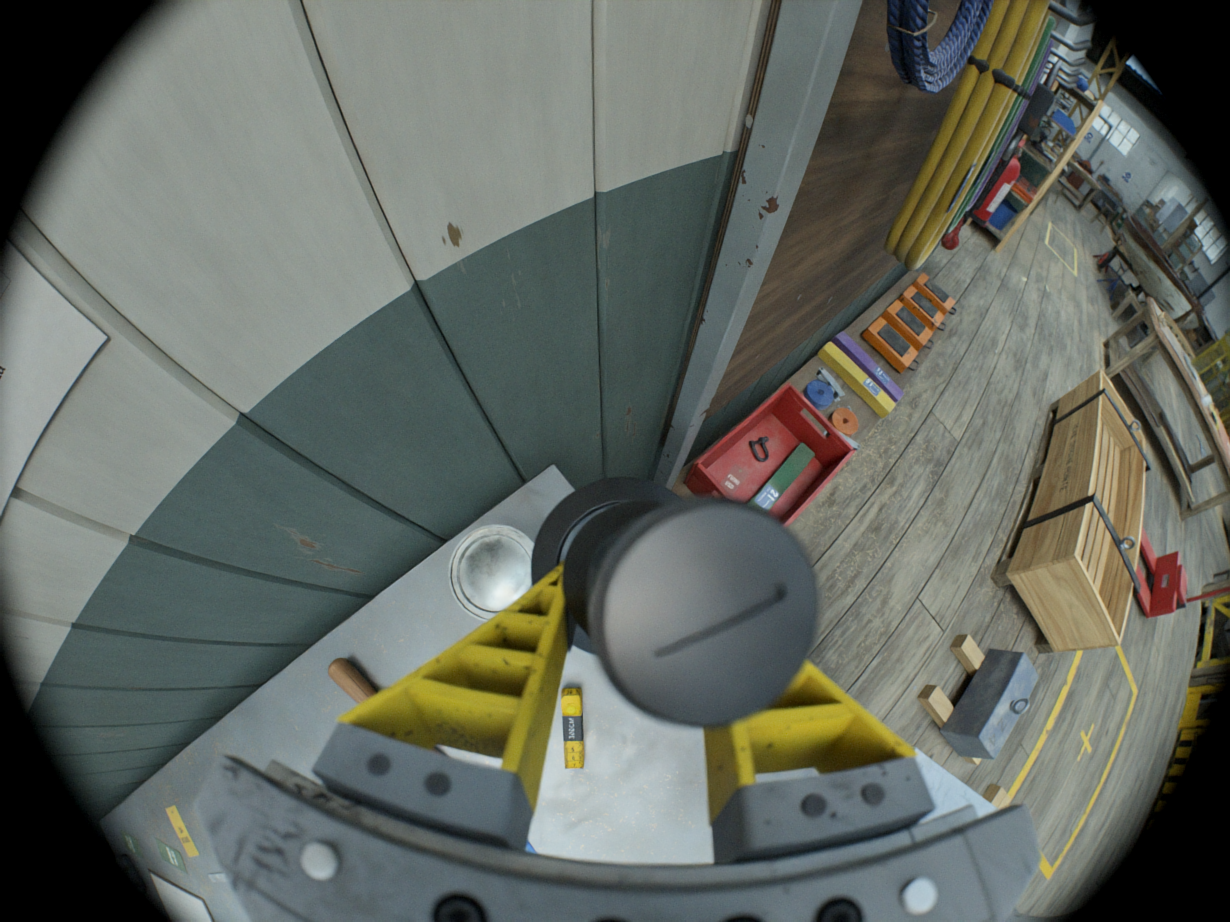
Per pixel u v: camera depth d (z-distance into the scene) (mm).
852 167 396
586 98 179
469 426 368
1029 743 942
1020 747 944
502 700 68
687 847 328
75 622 107
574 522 131
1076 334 2034
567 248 277
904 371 1361
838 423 1216
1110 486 1158
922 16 129
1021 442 1558
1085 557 1007
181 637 226
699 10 153
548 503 494
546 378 397
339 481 293
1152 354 1960
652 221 311
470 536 401
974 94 249
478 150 171
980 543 1345
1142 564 1227
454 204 189
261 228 121
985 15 133
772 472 1173
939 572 1302
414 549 472
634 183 262
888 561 1325
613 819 345
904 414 1585
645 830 339
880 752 56
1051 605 996
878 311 1484
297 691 376
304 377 199
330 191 134
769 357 874
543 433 484
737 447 1202
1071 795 741
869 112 308
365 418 263
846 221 534
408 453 331
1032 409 1654
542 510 490
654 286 395
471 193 190
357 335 209
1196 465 1286
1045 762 877
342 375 221
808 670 76
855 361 1330
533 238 249
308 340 185
